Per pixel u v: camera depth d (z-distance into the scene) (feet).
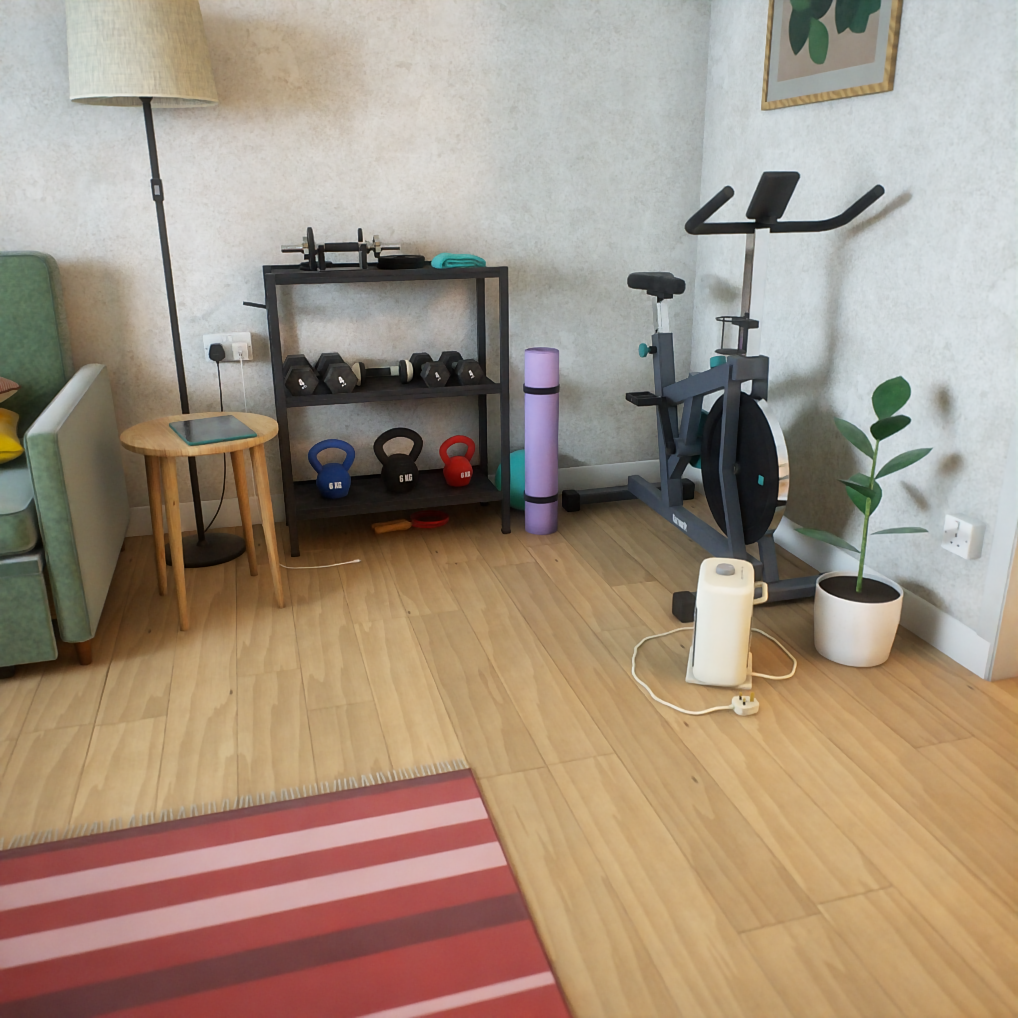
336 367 9.137
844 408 8.489
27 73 8.533
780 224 7.732
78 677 7.216
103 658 7.504
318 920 4.786
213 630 7.966
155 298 9.444
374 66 9.328
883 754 6.179
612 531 10.179
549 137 10.033
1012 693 6.904
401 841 5.359
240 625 8.053
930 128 7.110
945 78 6.913
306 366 9.159
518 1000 4.309
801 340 9.043
